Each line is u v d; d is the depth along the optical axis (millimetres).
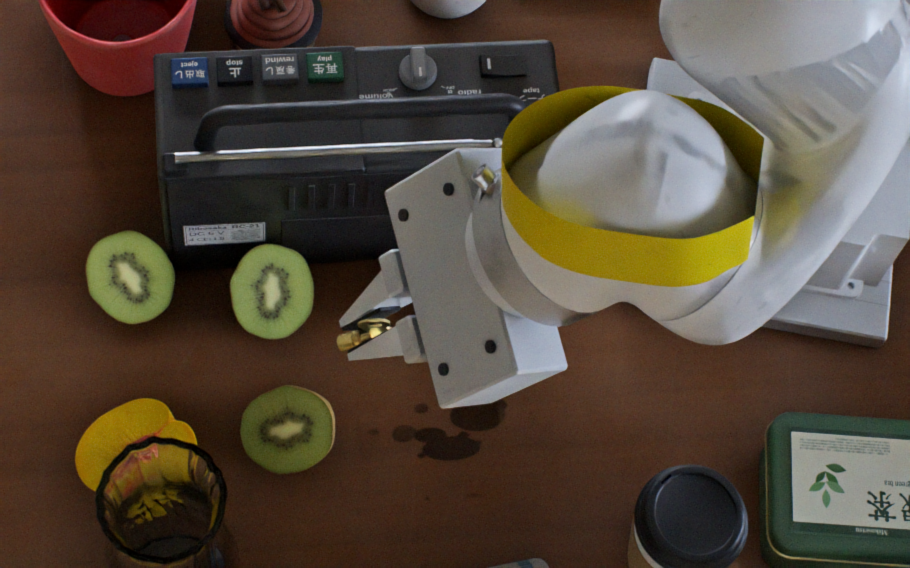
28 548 1246
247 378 1301
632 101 861
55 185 1344
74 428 1279
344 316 1021
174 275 1288
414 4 1419
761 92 856
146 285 1286
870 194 881
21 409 1281
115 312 1285
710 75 859
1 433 1274
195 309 1317
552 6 1427
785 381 1328
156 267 1286
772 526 1229
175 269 1320
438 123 1228
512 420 1303
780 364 1333
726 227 860
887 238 1277
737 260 866
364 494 1276
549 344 937
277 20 1344
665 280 864
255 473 1276
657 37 1424
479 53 1249
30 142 1355
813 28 840
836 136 869
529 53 1252
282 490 1273
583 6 1429
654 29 1426
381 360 1313
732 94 865
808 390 1327
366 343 1007
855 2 842
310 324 1319
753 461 1305
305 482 1276
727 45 844
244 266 1283
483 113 1196
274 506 1269
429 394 1306
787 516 1228
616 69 1411
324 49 1242
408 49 1247
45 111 1365
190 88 1225
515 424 1302
